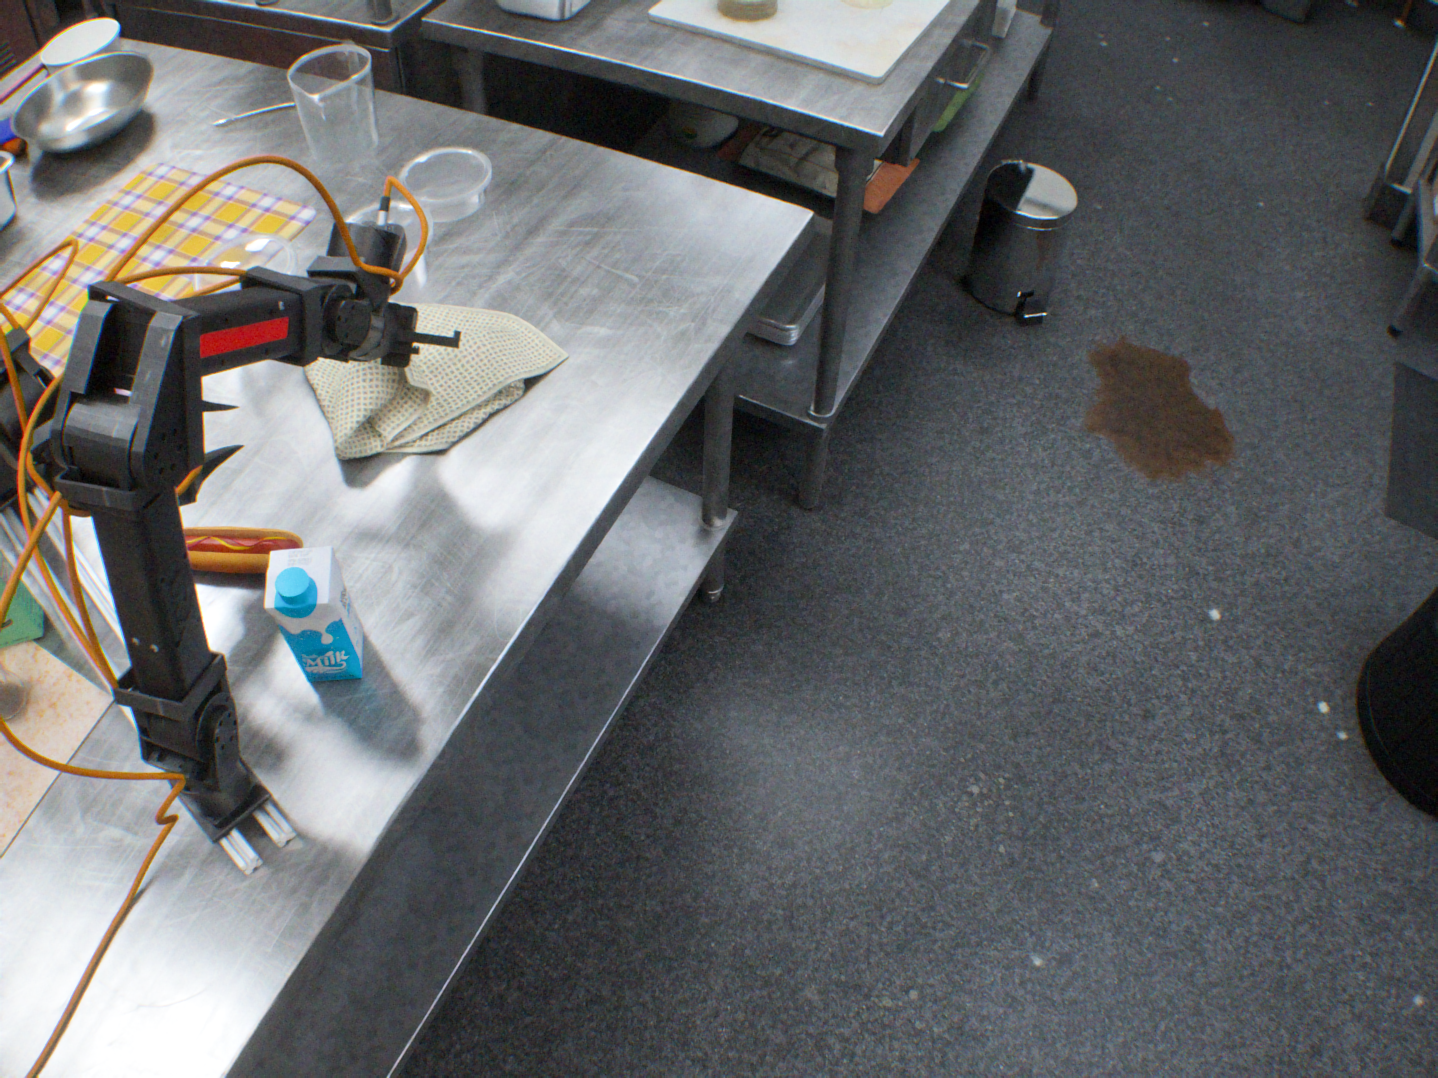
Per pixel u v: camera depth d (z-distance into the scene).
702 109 2.410
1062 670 2.034
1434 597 1.791
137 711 0.832
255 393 1.245
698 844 1.840
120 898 0.899
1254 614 2.105
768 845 1.840
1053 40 3.360
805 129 1.527
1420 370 2.535
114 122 1.500
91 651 0.813
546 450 1.199
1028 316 2.517
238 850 0.917
